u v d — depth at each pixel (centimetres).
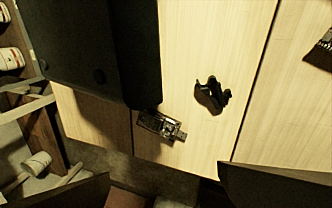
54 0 10.9
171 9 16.6
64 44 12.4
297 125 17.5
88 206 6.9
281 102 17.1
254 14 14.7
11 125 164.9
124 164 174.0
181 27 17.1
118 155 170.7
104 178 8.6
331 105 15.7
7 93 148.7
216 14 15.6
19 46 129.5
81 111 27.6
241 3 14.6
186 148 23.8
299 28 14.1
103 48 9.7
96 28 9.4
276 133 18.6
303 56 14.8
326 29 13.6
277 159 19.9
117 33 8.9
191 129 22.1
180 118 21.9
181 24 16.9
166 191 170.7
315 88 15.6
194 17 16.3
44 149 170.7
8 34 127.8
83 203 6.6
